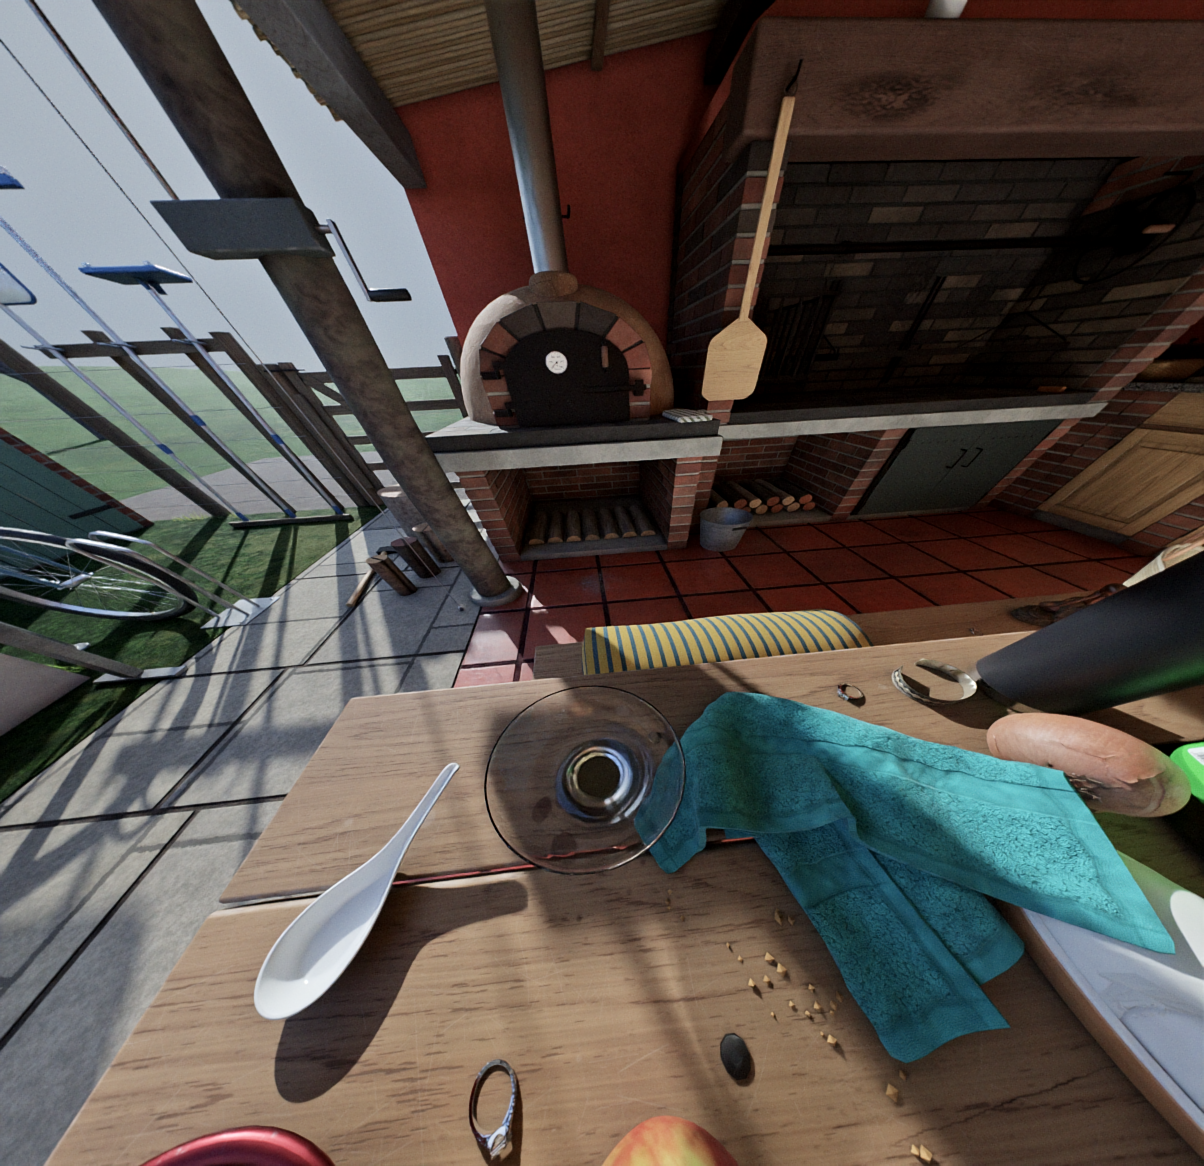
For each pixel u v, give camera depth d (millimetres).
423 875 199
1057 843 169
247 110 505
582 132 1244
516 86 791
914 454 1705
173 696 1109
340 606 1512
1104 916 146
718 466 2376
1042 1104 130
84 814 810
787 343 1357
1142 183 1331
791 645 520
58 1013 551
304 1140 108
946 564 1604
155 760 920
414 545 1536
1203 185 1200
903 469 1776
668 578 1600
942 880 169
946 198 1410
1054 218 1497
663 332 1777
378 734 278
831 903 175
